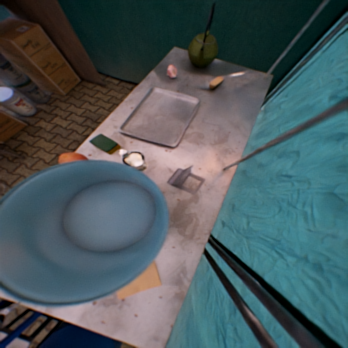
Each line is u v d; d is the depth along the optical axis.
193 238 0.382
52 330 0.704
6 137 1.244
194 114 0.538
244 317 0.358
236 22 0.836
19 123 1.269
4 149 1.231
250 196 0.739
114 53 1.310
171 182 0.429
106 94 1.547
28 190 0.258
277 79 1.079
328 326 0.253
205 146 0.490
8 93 1.167
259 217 0.583
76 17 1.104
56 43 1.226
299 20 0.749
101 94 1.540
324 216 0.355
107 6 0.969
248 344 0.371
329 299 0.269
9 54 1.105
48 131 1.331
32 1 0.951
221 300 0.537
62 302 0.197
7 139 1.258
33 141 1.280
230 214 0.837
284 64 0.970
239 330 0.413
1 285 0.196
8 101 1.169
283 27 0.797
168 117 0.519
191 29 0.949
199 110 0.547
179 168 0.448
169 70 0.553
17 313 0.869
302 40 0.828
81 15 1.072
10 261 0.221
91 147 0.454
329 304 0.265
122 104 0.527
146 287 0.334
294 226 0.422
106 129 0.483
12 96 1.167
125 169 0.286
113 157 0.448
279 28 0.810
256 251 0.499
